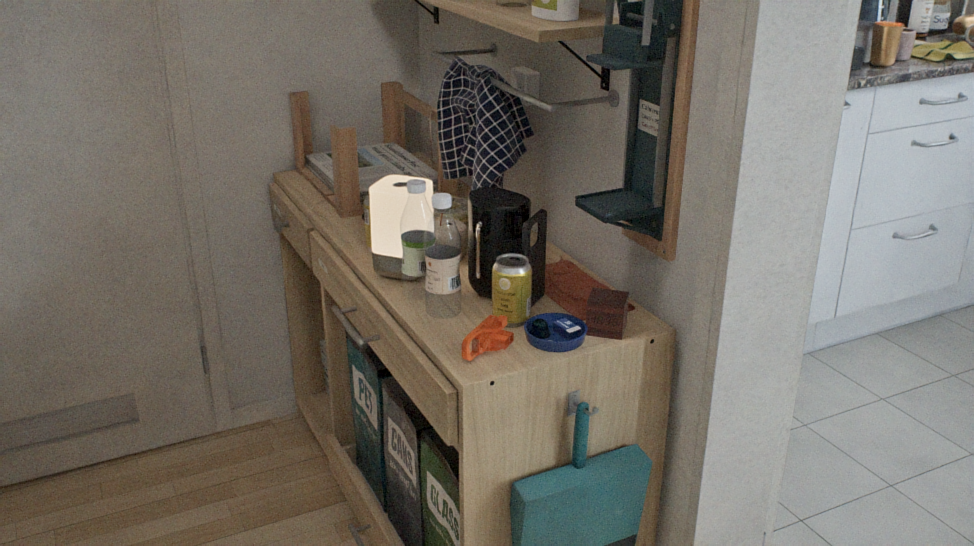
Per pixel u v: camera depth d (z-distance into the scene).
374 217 1.697
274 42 2.222
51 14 1.964
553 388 1.490
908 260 2.897
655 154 1.520
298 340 2.505
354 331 1.691
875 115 2.583
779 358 1.556
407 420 1.806
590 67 1.620
